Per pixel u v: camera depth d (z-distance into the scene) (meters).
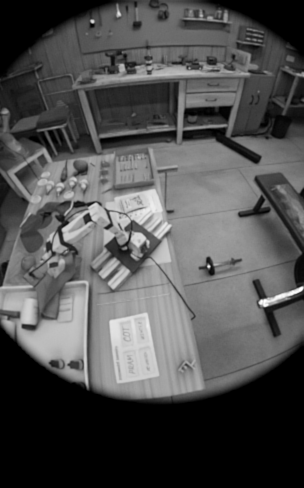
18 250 0.690
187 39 2.011
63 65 2.020
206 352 1.001
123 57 2.067
